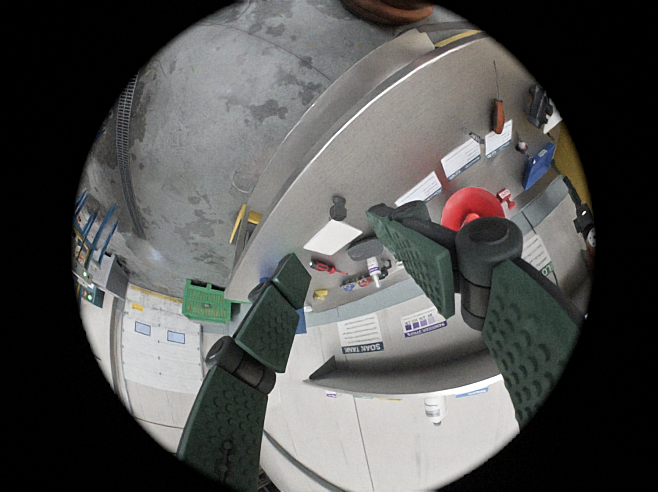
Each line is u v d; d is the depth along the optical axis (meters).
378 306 0.746
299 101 0.647
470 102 0.103
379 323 0.711
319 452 0.543
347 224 0.329
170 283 2.349
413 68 0.086
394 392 0.335
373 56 0.330
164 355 1.945
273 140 0.837
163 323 2.445
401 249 0.054
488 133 0.140
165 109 0.306
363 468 0.281
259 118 0.678
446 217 0.302
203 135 0.619
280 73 0.463
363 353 0.715
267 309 0.058
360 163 0.211
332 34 0.281
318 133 0.692
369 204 0.292
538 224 0.234
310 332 1.073
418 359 0.505
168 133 0.456
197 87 0.328
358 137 0.173
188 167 0.752
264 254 0.381
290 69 0.455
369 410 0.537
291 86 0.551
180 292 2.912
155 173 0.618
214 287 2.825
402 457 0.235
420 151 0.195
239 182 1.042
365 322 0.769
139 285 2.182
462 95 0.098
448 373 0.308
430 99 0.118
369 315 0.765
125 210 0.629
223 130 0.656
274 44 0.287
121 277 1.153
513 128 0.105
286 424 0.940
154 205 0.835
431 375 0.354
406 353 0.556
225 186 1.028
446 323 0.476
